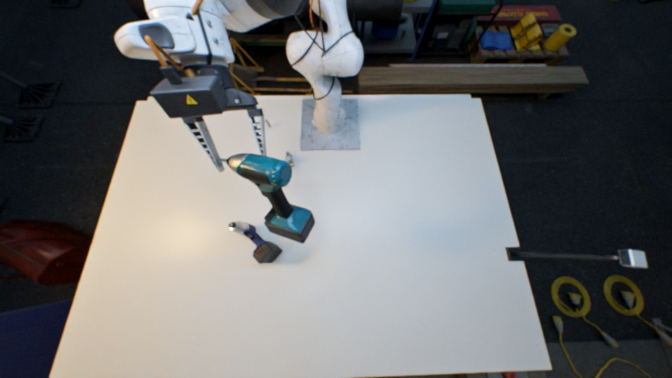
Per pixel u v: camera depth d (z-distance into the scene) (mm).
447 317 717
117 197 820
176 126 918
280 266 756
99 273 739
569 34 1845
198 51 242
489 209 832
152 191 830
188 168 861
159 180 844
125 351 672
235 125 925
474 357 684
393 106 969
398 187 853
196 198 825
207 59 255
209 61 258
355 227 802
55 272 1261
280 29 1848
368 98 984
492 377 1217
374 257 771
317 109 809
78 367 658
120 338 683
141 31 203
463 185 860
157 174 851
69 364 660
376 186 852
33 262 1219
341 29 521
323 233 793
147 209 809
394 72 1819
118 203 813
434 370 672
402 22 2069
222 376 658
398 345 690
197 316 705
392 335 698
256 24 298
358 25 2047
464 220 817
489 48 1966
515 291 745
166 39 219
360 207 825
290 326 701
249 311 712
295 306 719
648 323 1428
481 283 751
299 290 734
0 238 1252
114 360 665
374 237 792
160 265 750
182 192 831
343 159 885
